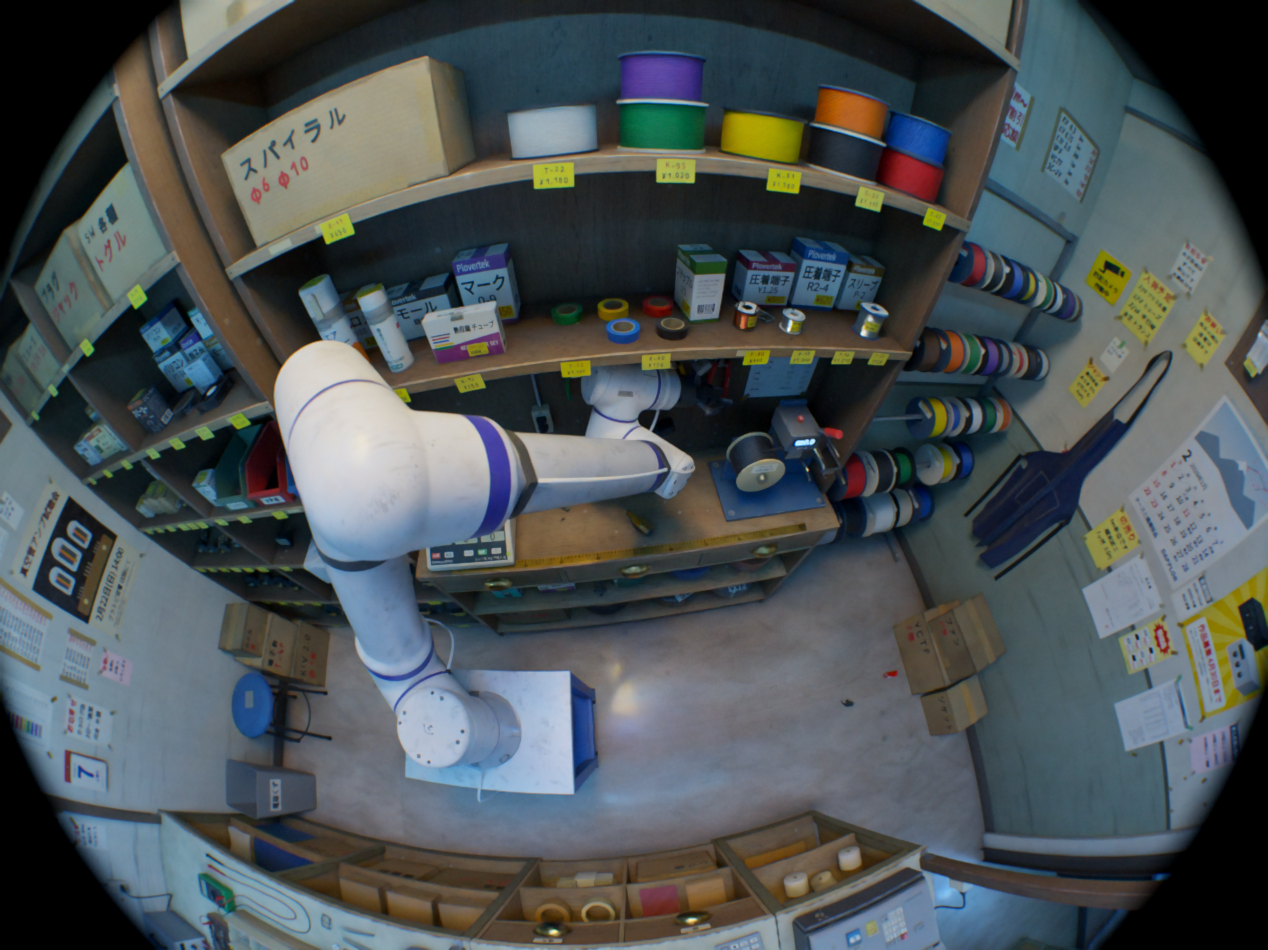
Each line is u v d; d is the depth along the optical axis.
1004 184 0.474
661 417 1.084
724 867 0.801
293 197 0.293
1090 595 0.677
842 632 1.598
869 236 0.654
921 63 0.296
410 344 0.667
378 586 0.435
